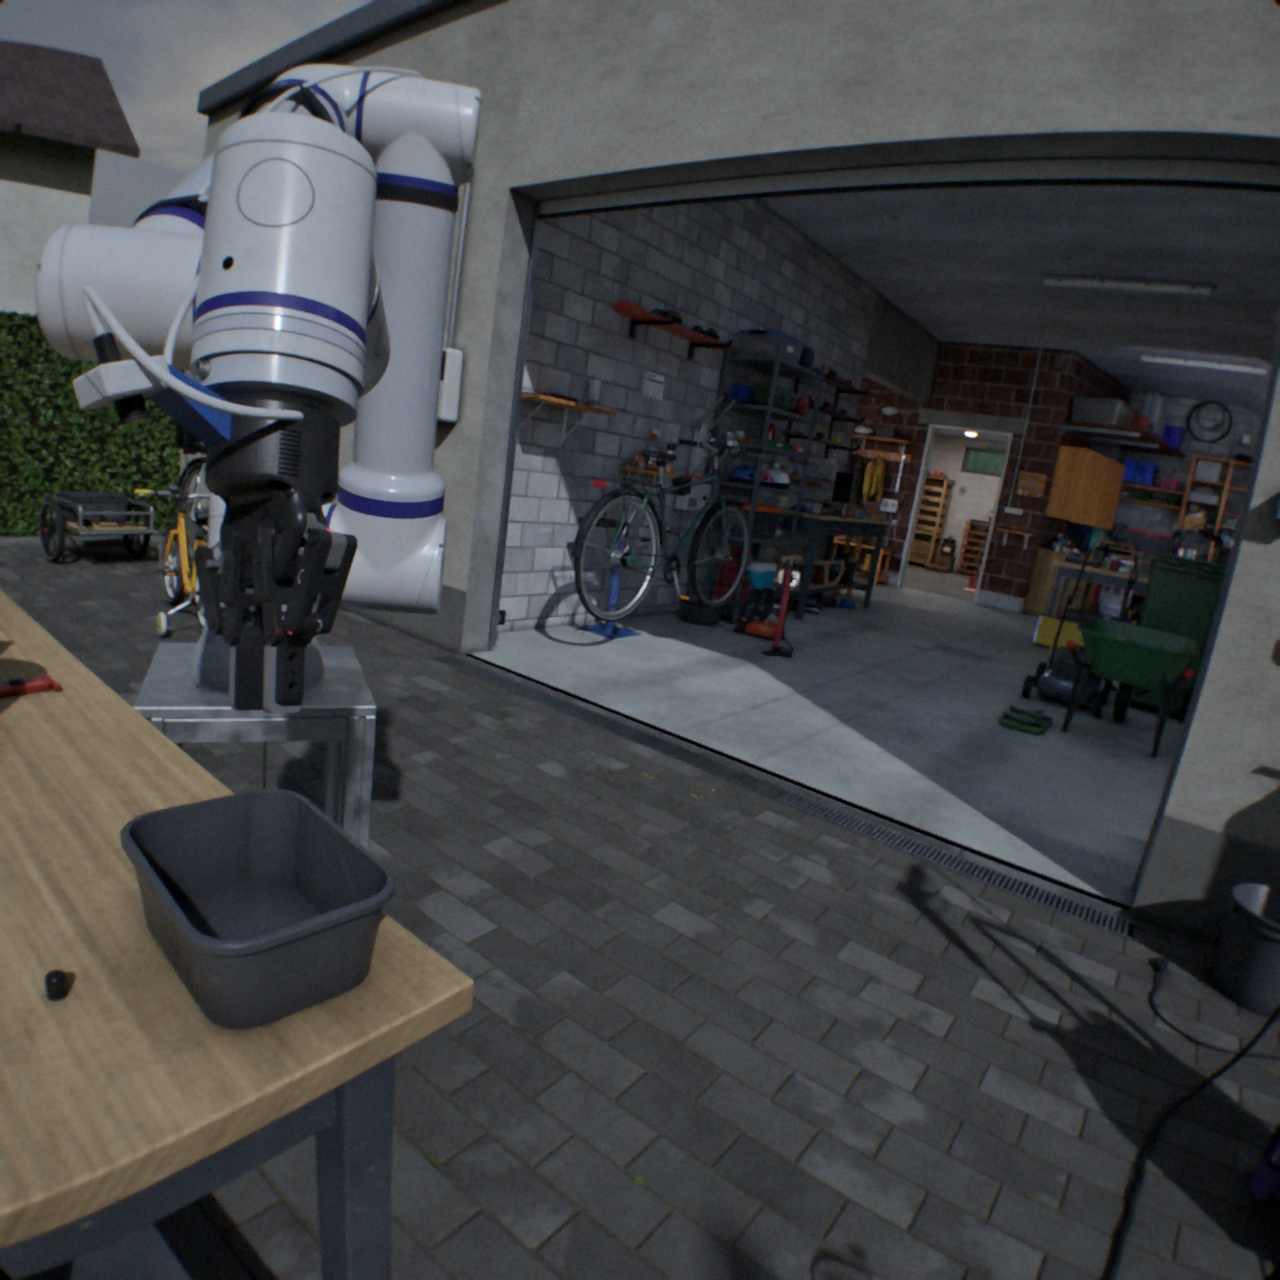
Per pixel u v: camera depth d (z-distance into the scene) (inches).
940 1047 59.07
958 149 90.80
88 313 13.95
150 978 14.74
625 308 171.97
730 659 179.68
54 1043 12.51
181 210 21.91
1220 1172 46.68
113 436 204.72
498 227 134.88
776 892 79.94
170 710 39.65
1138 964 73.58
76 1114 11.20
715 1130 48.59
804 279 243.52
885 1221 42.78
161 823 16.81
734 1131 48.69
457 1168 42.95
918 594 366.44
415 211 37.24
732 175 113.07
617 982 62.37
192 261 19.74
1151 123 74.69
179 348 20.54
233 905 17.49
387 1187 17.62
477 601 151.34
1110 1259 40.20
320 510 16.85
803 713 145.10
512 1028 55.44
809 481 281.55
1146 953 75.81
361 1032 14.51
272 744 97.36
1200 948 77.55
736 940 70.54
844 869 86.92
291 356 16.08
